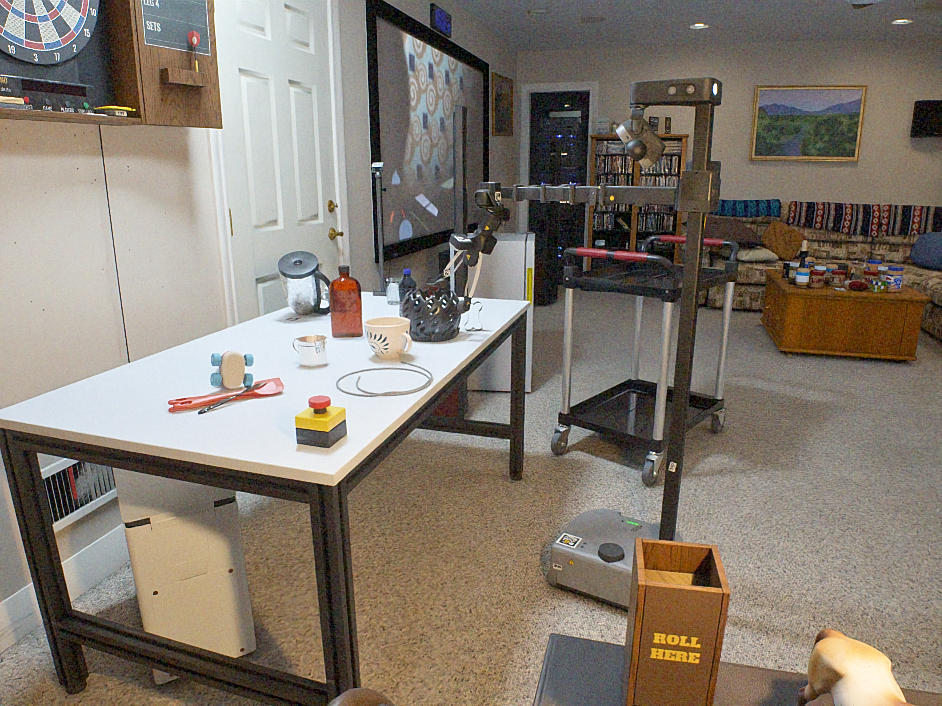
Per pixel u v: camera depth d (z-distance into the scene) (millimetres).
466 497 2428
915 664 1535
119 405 1328
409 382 1474
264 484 1098
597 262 6663
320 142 2993
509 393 3581
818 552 2034
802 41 5743
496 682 1526
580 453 2806
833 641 498
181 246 2166
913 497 2368
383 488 2500
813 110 5848
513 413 2487
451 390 1606
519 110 6687
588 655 654
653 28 5408
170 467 1160
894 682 455
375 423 1231
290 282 2050
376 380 1489
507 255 3370
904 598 1790
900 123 5673
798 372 3922
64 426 1213
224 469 1106
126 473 1595
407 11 3810
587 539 1853
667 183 6259
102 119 1690
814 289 4131
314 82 2895
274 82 2602
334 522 1060
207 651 1318
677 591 496
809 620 1716
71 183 1725
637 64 6228
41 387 1686
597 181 6485
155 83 1848
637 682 526
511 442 2522
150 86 1835
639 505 2357
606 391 3080
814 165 5988
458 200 2861
